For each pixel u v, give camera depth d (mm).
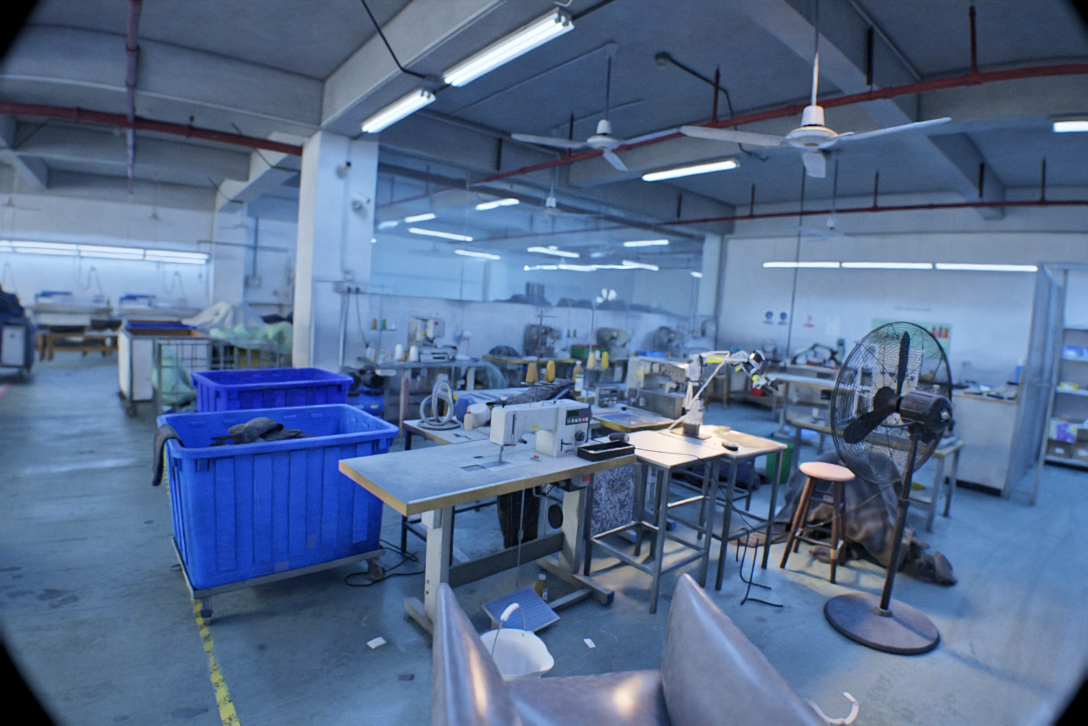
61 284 9742
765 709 965
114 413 5220
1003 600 2674
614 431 3250
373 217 5567
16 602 1914
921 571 2978
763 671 1052
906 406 2368
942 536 3623
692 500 3328
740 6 2651
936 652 2223
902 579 2958
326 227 5276
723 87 4662
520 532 2439
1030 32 2946
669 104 5189
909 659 2179
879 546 3152
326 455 2378
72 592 2118
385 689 1867
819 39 2877
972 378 6825
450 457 2279
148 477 3629
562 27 2764
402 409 5358
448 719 864
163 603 2187
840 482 2949
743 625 2460
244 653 1954
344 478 2462
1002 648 2213
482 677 1020
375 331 5873
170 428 2199
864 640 2300
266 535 2240
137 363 5093
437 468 2119
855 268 8068
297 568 2363
